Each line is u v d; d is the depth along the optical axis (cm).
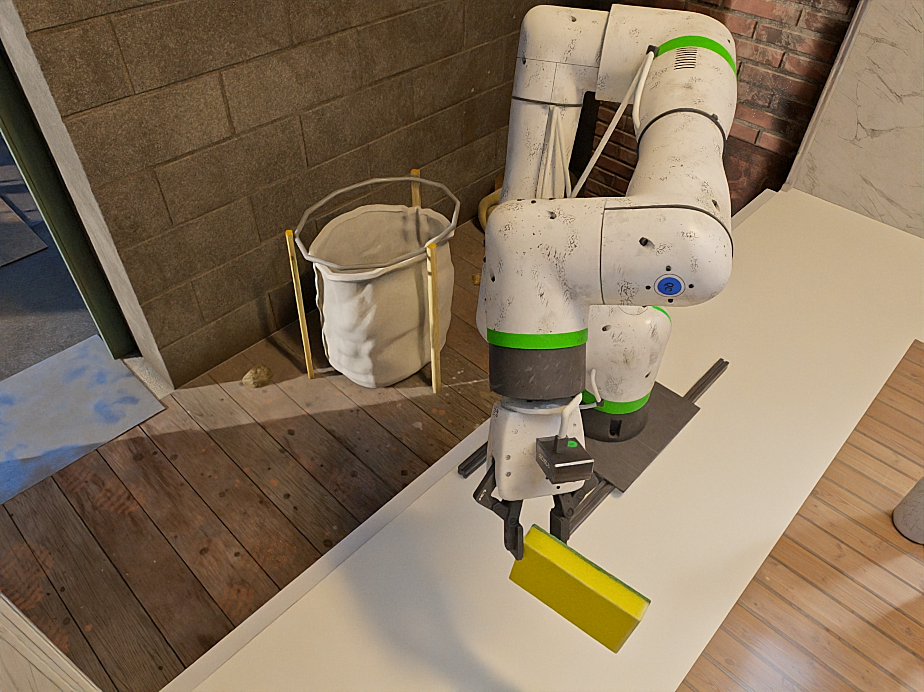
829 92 162.2
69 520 196.8
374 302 205.2
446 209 294.7
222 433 220.6
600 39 88.7
